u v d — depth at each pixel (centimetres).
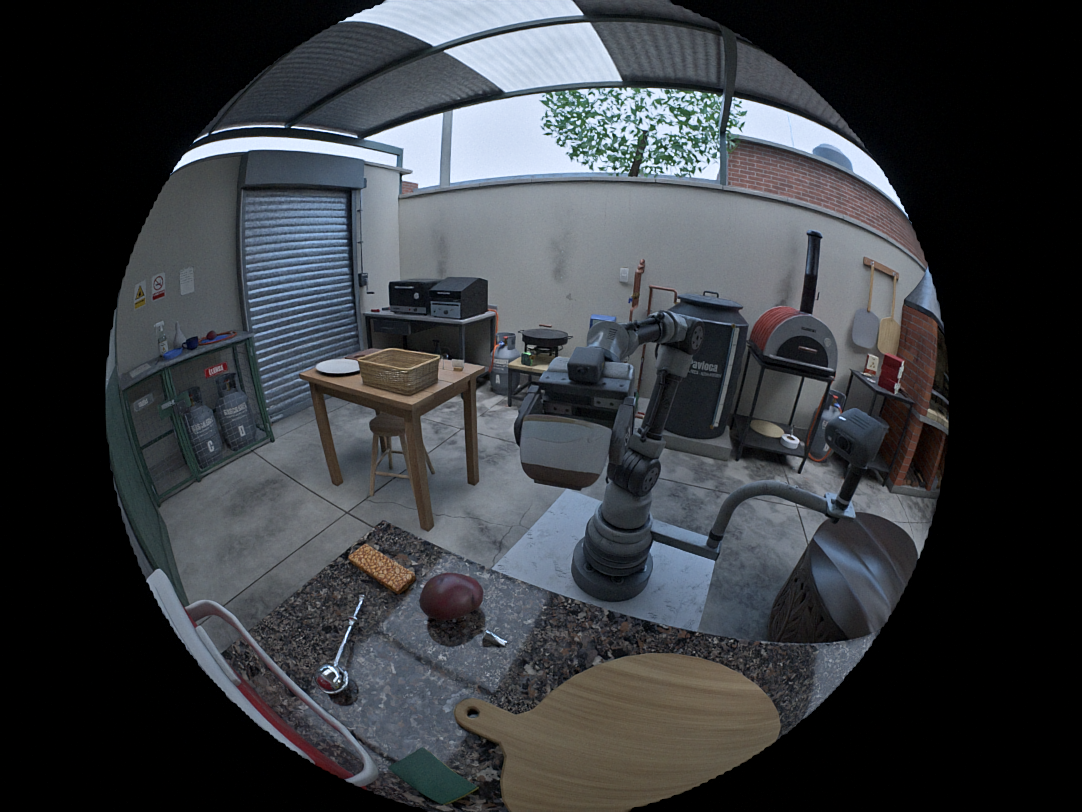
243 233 206.5
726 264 258.6
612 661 36.6
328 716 19.2
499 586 50.1
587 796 18.4
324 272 300.3
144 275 129.7
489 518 188.6
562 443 27.8
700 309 230.3
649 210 269.7
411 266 391.0
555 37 138.0
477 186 322.1
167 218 132.4
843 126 105.2
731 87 138.2
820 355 192.0
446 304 314.8
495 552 165.2
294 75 124.3
